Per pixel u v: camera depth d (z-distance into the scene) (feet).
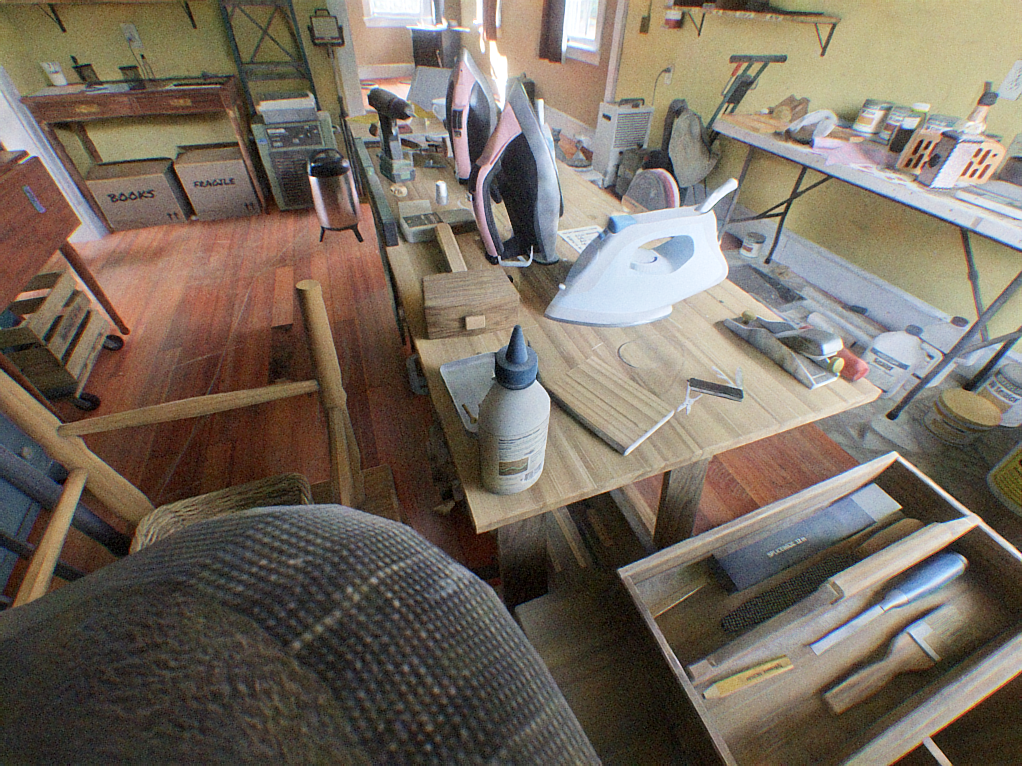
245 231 8.778
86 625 0.400
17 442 3.780
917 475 1.867
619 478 1.492
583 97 13.395
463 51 3.051
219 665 0.362
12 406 1.582
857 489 2.058
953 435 4.897
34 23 7.326
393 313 6.728
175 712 0.345
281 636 0.378
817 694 1.448
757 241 8.089
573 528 3.135
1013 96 4.896
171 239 8.462
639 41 10.530
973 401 4.919
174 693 0.351
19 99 6.870
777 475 4.644
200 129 9.105
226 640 0.370
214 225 8.967
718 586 1.712
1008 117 4.988
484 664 0.418
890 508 1.910
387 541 0.500
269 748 0.342
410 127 4.691
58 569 1.882
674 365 1.937
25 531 3.652
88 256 7.902
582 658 1.544
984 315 4.293
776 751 1.335
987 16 4.947
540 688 0.436
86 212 8.121
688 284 2.087
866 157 5.087
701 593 1.691
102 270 7.535
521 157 2.142
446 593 0.472
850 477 1.854
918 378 5.692
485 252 2.698
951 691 1.277
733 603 1.665
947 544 1.812
